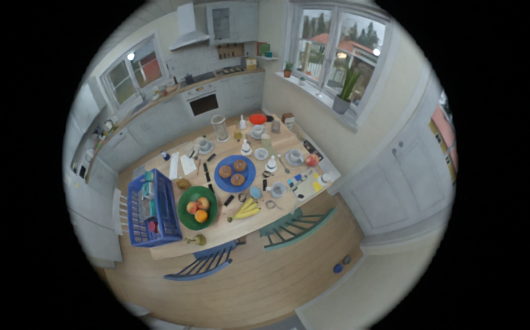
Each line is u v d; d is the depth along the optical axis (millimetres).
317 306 522
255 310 639
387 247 551
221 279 874
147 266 727
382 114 516
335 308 354
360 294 330
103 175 907
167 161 824
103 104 594
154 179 538
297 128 1459
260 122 1054
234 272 940
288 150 870
